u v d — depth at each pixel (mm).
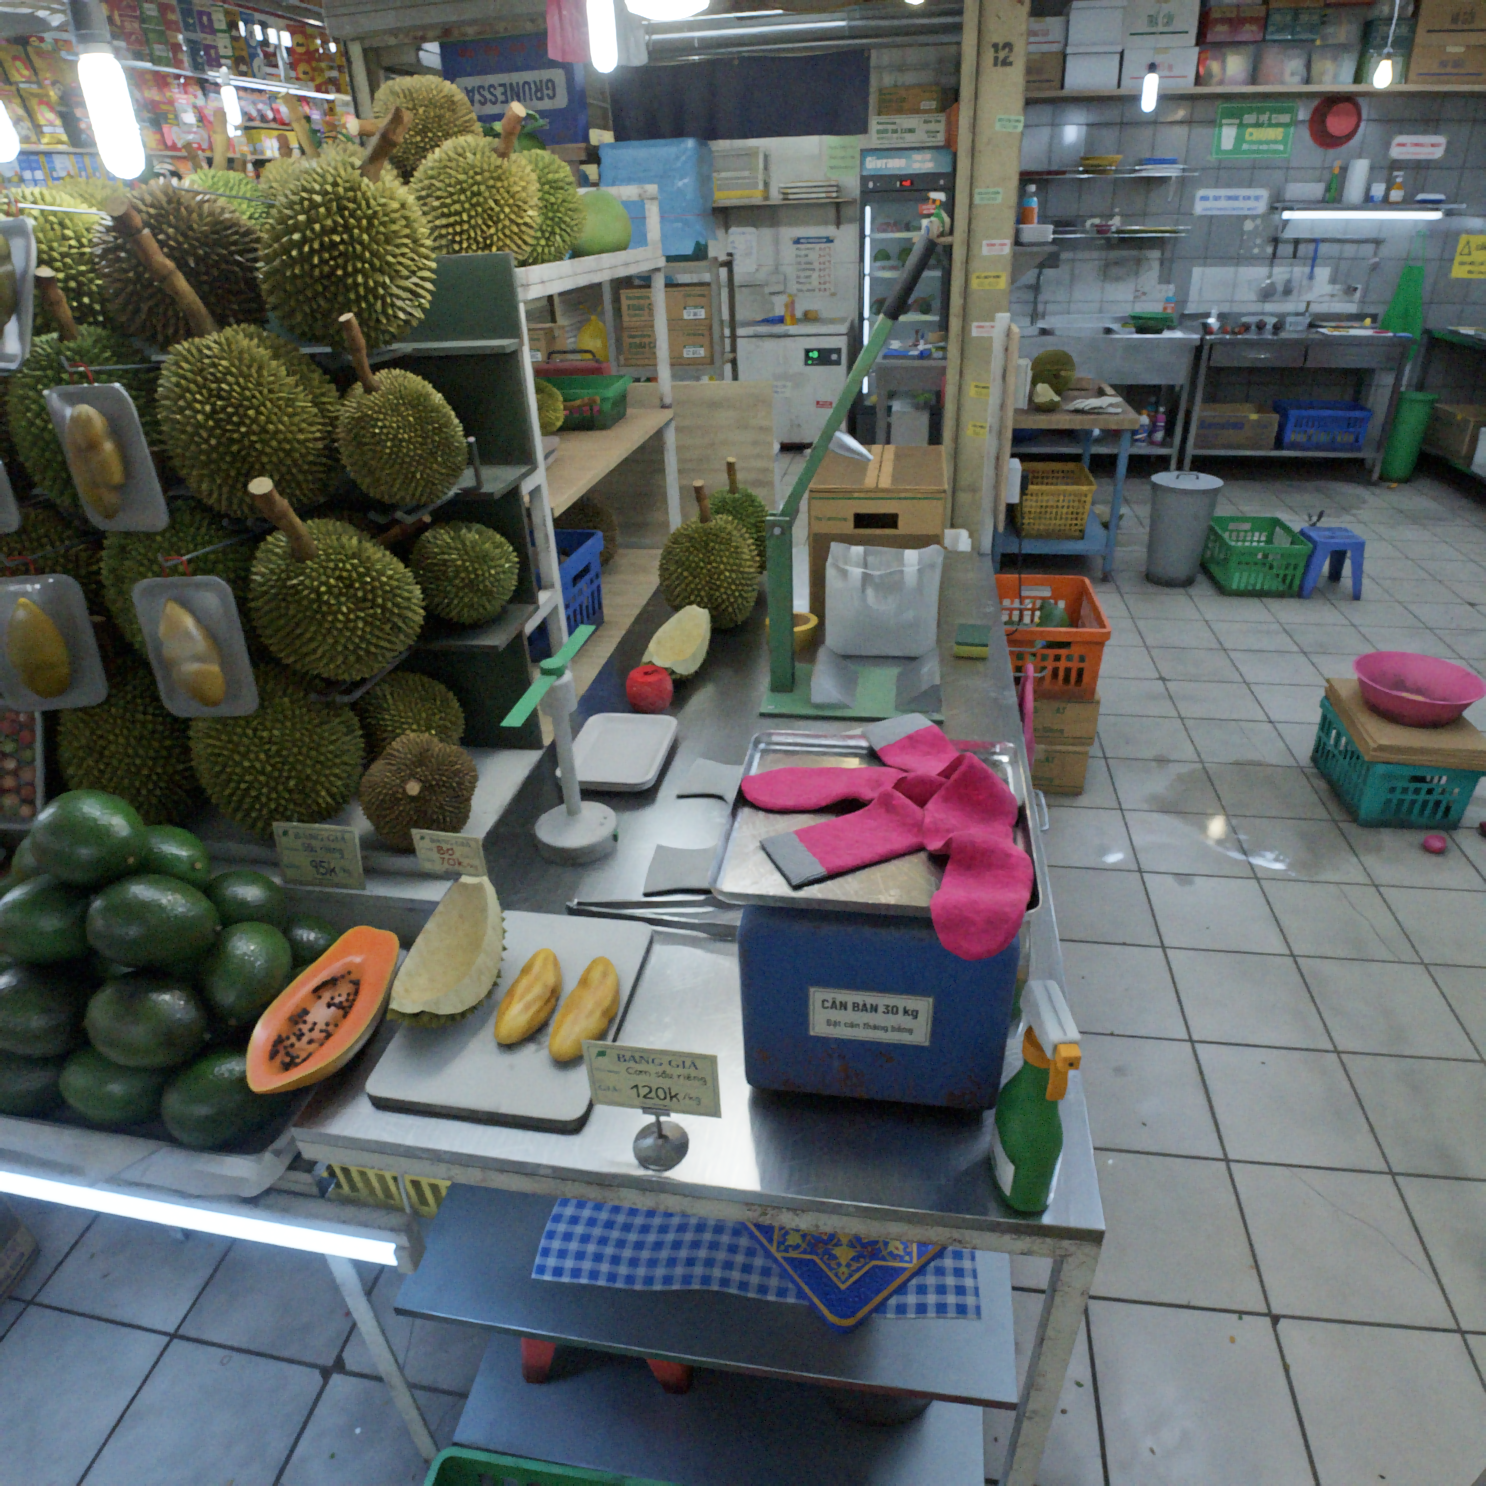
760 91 4166
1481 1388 1368
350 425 1181
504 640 1415
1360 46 4962
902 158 5903
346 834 1250
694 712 1694
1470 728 2550
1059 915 2381
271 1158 964
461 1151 914
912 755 992
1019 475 2172
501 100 3796
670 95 4237
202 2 3669
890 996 858
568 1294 1165
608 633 2025
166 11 3483
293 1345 1516
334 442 1268
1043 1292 1553
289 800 1278
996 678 1765
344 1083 991
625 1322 1132
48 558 1274
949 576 2245
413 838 1206
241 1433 1397
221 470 1179
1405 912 2324
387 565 1230
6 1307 1571
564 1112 932
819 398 6663
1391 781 2557
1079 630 2586
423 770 1243
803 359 6552
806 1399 1370
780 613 1657
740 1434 1331
